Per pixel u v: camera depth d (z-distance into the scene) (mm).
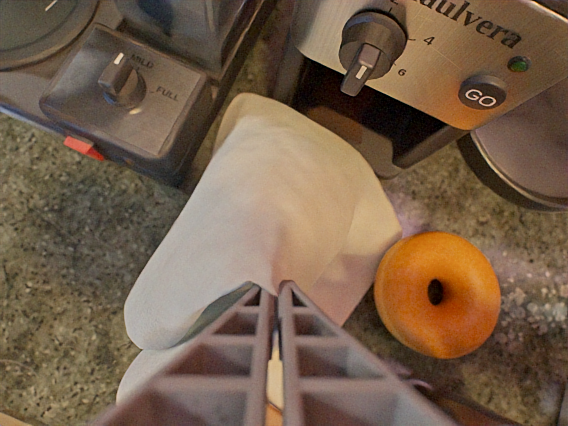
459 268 251
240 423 67
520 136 308
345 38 147
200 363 80
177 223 200
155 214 269
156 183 274
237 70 281
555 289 300
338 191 192
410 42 148
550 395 281
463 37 135
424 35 142
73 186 265
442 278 261
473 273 250
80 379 240
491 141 303
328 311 270
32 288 248
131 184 271
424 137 238
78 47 215
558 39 120
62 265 253
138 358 167
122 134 207
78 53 214
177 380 67
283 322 89
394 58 148
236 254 123
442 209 301
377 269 269
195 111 224
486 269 252
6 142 266
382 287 252
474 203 306
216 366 81
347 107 283
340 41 165
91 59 214
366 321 274
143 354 168
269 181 167
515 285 296
